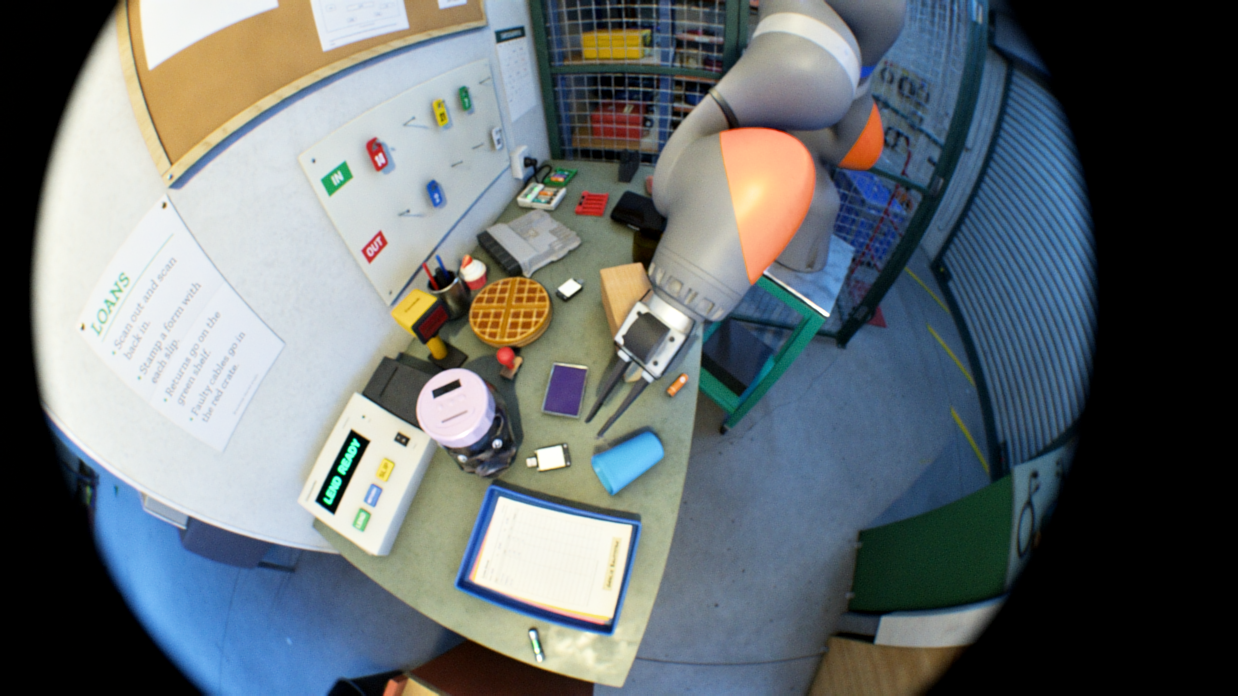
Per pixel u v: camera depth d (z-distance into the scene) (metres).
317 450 0.436
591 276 0.749
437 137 0.618
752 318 1.579
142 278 0.138
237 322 0.290
